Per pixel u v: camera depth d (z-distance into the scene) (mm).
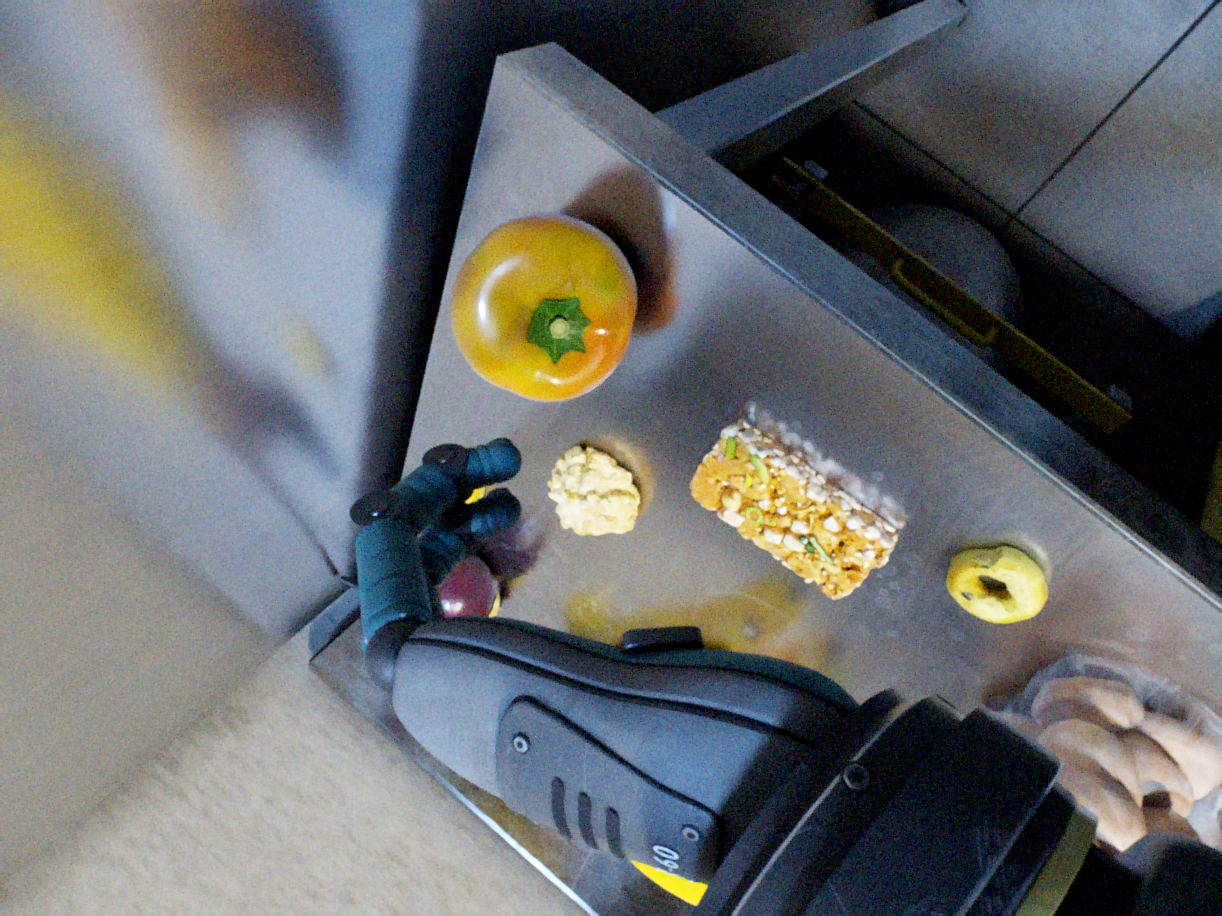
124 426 271
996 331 658
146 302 240
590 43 363
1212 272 862
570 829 118
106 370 245
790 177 1074
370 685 628
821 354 270
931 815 79
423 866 590
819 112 511
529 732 113
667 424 334
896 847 77
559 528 432
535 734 113
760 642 389
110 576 329
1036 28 822
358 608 693
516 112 282
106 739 440
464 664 122
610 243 268
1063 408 1049
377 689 628
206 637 463
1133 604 258
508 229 254
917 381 255
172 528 345
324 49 231
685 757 102
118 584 339
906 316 273
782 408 294
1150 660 267
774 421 300
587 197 286
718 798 100
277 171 249
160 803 548
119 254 219
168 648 428
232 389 312
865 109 969
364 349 384
